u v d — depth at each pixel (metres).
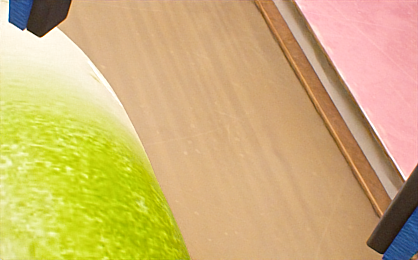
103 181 0.196
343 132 0.387
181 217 0.319
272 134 0.370
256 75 0.392
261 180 0.349
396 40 0.420
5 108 0.206
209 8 0.411
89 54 0.357
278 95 0.389
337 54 0.392
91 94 0.224
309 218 0.346
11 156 0.193
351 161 0.376
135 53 0.369
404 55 0.414
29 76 0.218
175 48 0.382
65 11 0.110
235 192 0.338
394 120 0.377
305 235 0.338
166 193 0.324
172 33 0.388
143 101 0.351
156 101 0.354
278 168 0.357
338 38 0.401
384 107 0.380
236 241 0.322
